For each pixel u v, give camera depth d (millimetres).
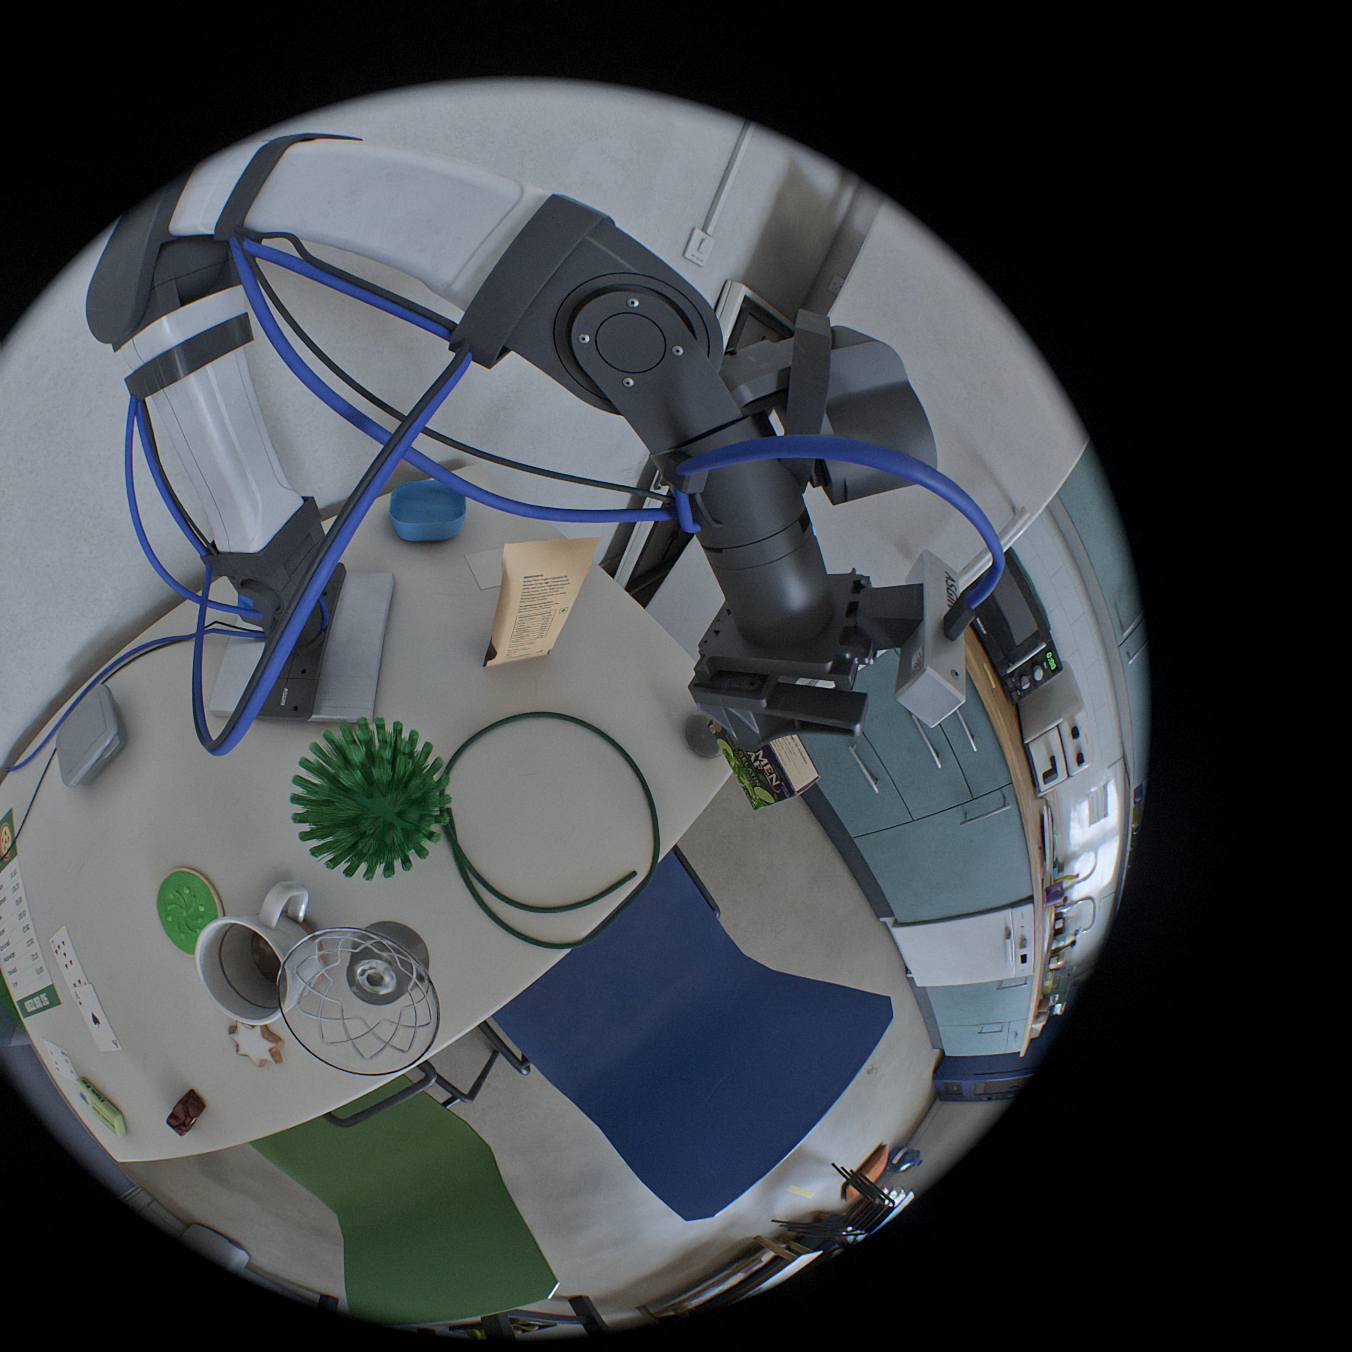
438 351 380
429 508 496
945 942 688
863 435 74
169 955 226
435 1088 709
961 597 75
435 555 469
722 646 187
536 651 394
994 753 477
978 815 553
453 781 359
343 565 411
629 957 563
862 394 65
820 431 80
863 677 814
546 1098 733
